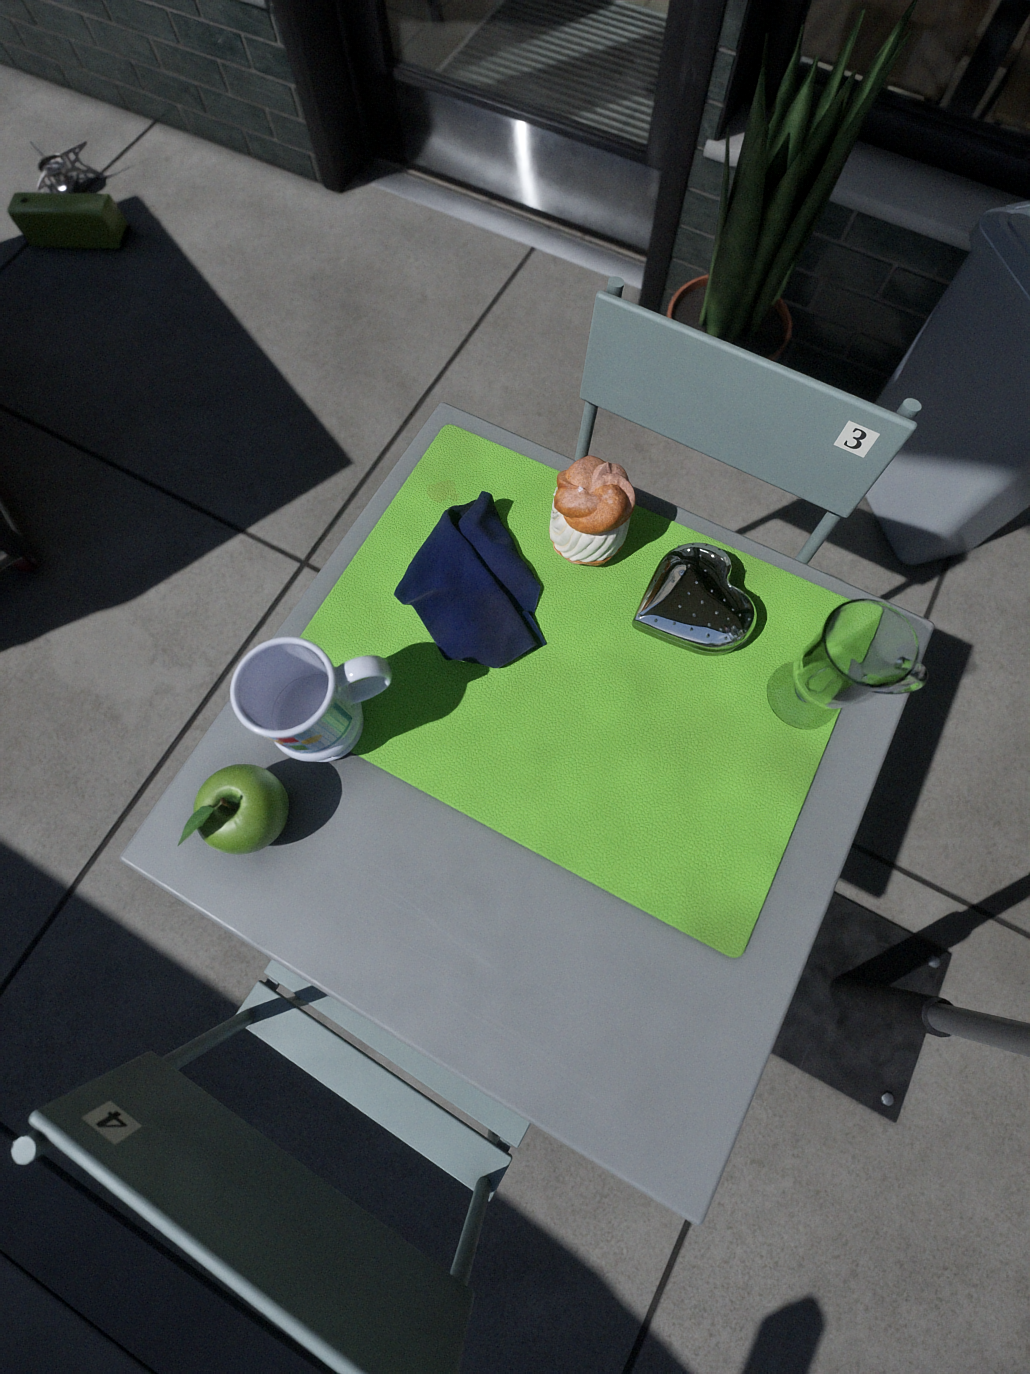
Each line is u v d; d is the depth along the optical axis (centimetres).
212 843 57.7
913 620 69.6
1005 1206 114.3
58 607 153.2
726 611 64.9
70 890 133.7
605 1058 57.2
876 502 156.0
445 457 76.2
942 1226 113.6
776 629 69.0
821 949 127.3
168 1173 51.3
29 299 183.3
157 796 139.2
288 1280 48.2
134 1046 124.3
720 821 62.9
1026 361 108.5
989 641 147.6
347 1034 124.6
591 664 68.1
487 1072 56.9
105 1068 123.1
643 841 62.5
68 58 200.1
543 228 188.6
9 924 131.4
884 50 100.0
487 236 188.2
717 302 135.5
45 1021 125.8
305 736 55.1
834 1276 111.6
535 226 188.6
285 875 62.3
